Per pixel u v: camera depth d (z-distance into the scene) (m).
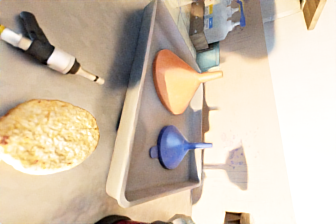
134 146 0.231
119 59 0.221
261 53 0.532
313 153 0.379
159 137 0.289
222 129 0.482
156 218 0.270
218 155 0.457
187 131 0.430
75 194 0.154
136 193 0.206
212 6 0.572
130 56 0.243
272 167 0.398
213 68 0.568
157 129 0.292
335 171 0.353
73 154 0.145
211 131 0.493
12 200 0.118
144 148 0.252
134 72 0.228
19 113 0.116
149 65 0.285
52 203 0.138
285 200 0.365
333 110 0.397
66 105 0.144
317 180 0.358
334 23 0.480
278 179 0.384
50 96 0.142
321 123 0.396
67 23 0.163
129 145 0.177
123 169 0.167
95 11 0.194
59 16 0.157
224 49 0.597
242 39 0.583
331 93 0.413
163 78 0.295
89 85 0.176
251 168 0.414
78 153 0.149
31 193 0.127
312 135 0.393
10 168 0.118
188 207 0.399
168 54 0.321
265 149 0.419
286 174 0.382
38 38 0.131
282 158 0.397
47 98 0.140
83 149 0.153
